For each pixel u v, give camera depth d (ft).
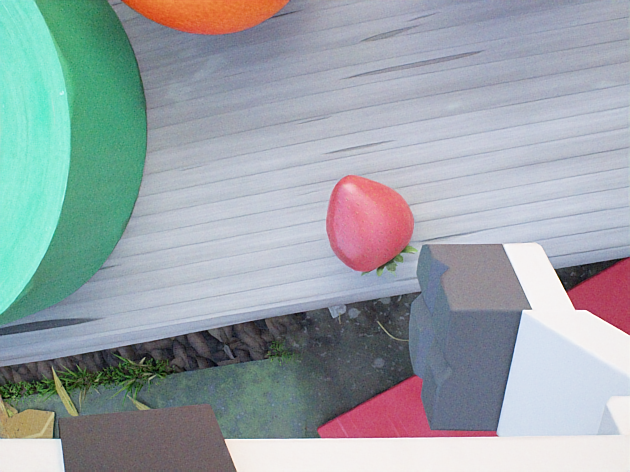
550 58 0.985
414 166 1.030
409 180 1.033
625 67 0.969
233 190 1.078
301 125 1.053
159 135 1.092
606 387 0.380
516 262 0.436
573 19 0.975
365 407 3.850
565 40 0.979
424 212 1.035
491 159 1.011
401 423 3.823
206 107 1.075
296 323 3.931
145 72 1.088
